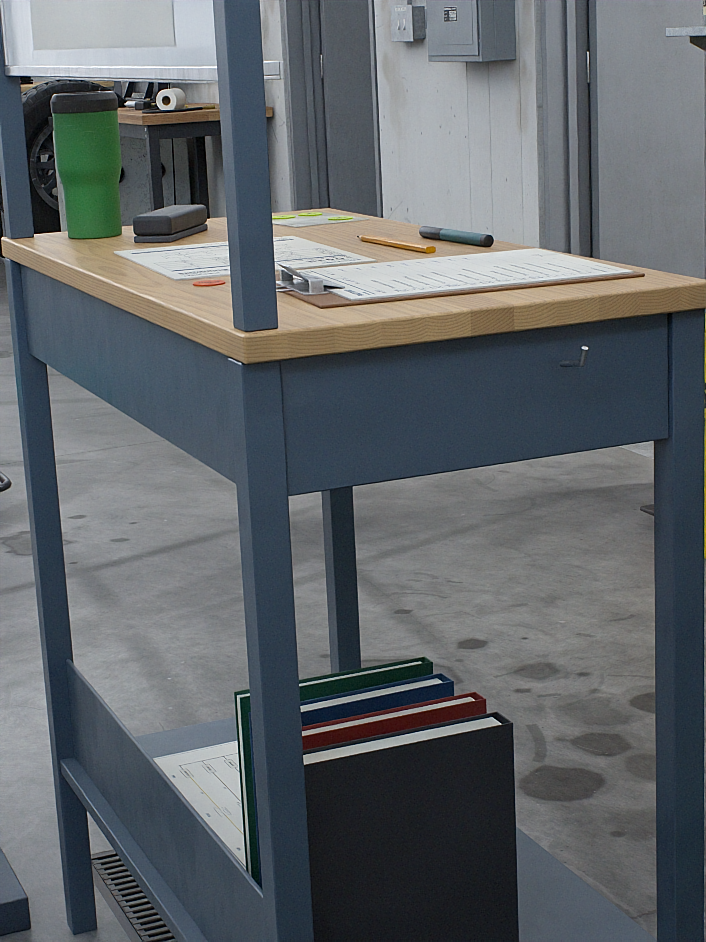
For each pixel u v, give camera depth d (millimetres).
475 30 5273
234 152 1428
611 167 5272
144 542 4373
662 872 1777
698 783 1744
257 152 1435
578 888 1984
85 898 2467
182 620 3777
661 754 1747
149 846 2092
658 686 1735
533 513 4461
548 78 5179
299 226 2218
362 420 1528
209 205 8162
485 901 1761
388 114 6217
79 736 2368
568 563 4040
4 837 2787
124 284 1785
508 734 1731
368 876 1705
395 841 1708
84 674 3485
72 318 2033
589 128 5272
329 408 1513
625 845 2658
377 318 1502
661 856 1775
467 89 5639
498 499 4607
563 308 1563
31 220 2249
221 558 4209
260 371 1475
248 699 1833
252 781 1854
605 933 1885
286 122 7134
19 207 2239
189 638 3662
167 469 5097
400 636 3613
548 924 1909
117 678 3454
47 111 8359
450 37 5426
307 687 1856
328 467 1524
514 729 3112
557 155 5243
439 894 1739
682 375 1638
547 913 1933
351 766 1673
